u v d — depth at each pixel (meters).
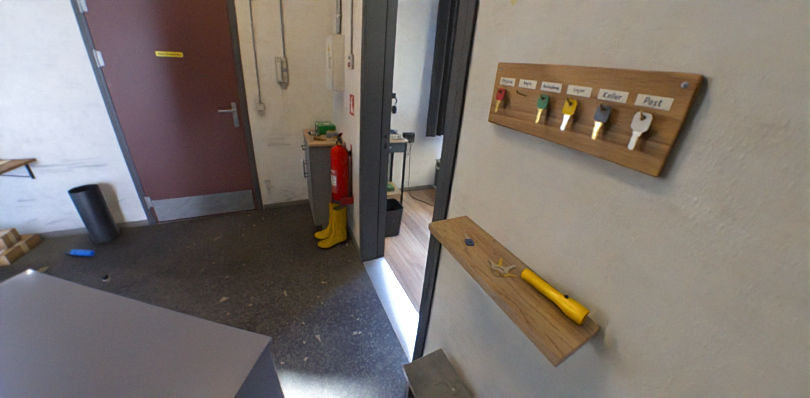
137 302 0.730
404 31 2.709
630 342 0.409
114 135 1.898
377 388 1.295
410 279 2.079
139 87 1.856
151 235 2.148
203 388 0.557
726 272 0.292
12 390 0.469
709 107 0.291
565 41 0.454
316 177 2.279
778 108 0.238
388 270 2.143
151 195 2.194
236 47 2.073
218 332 0.691
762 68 0.245
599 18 0.394
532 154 0.562
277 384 0.777
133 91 1.846
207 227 2.370
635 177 0.382
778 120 0.239
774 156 0.245
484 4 0.624
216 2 1.879
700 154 0.305
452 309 0.956
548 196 0.537
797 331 0.239
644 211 0.375
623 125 0.374
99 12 1.572
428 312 1.124
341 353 1.448
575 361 0.510
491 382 0.782
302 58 2.370
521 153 0.590
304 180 2.888
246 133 2.395
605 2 0.381
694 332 0.327
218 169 2.400
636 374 0.402
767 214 0.255
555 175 0.516
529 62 0.534
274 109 2.440
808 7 0.209
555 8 0.460
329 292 1.857
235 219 2.553
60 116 1.683
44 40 1.490
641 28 0.344
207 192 2.431
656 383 0.374
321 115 2.684
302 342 1.476
